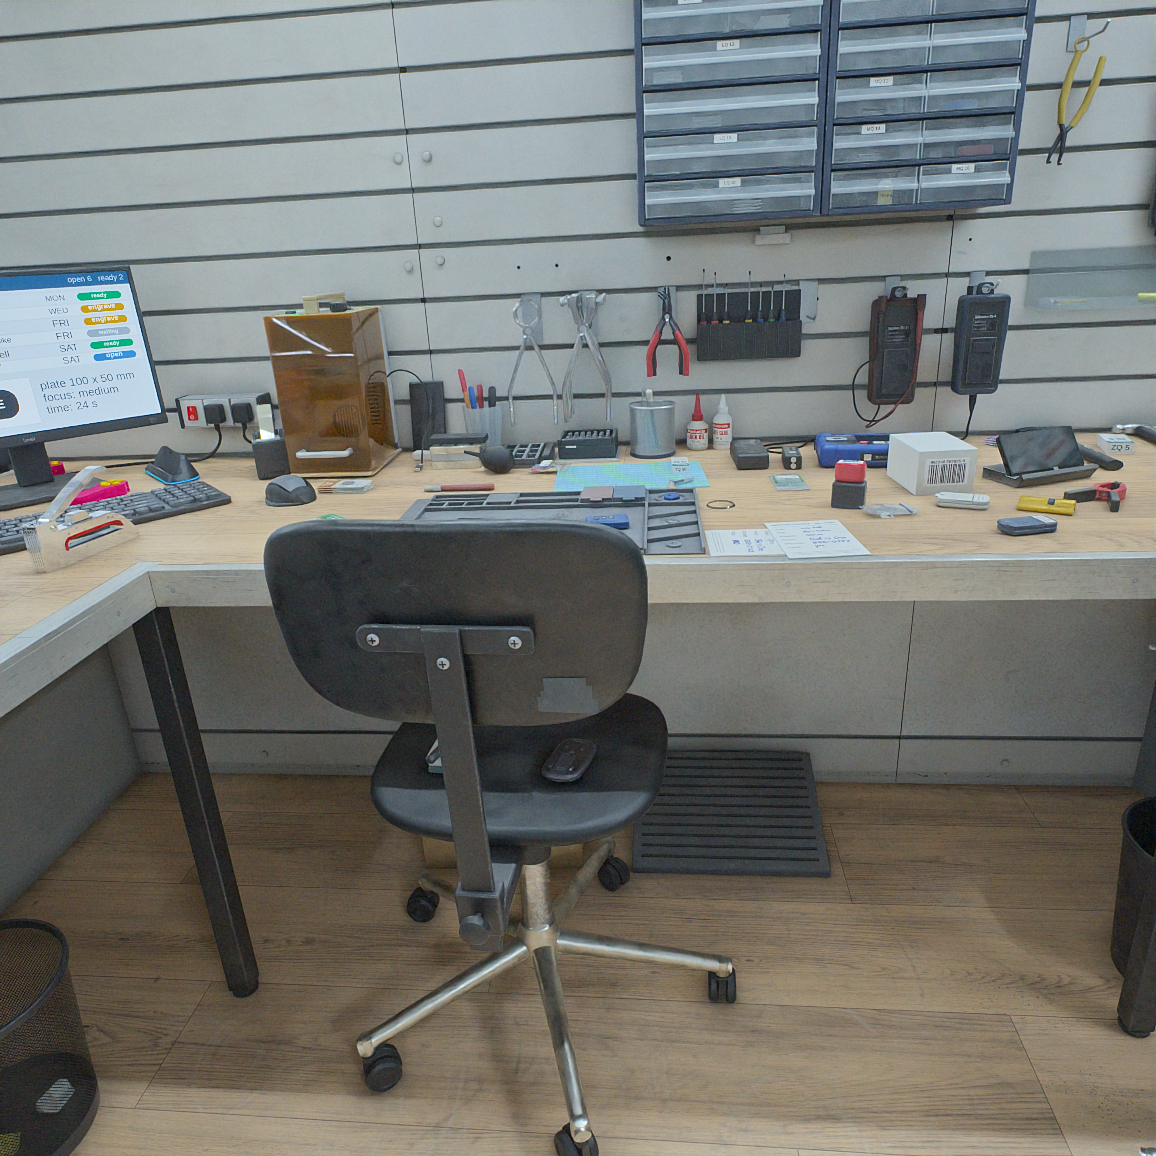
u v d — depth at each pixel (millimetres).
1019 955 1491
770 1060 1325
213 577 1160
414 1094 1301
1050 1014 1377
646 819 1818
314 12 1521
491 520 847
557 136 1547
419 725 1346
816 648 1871
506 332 1685
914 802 1906
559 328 1672
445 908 1669
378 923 1641
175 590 1172
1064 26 1413
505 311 1670
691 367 1675
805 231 1565
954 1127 1211
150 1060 1381
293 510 1413
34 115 1621
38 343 1548
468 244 1641
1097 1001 1395
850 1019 1387
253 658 2021
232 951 1451
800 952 1522
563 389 1598
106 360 1626
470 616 888
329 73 1549
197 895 1739
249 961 1483
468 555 857
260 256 1687
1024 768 1930
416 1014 1309
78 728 1944
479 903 1029
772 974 1480
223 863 1400
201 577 1161
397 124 1566
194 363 1780
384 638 899
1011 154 1359
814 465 1519
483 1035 1393
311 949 1587
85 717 1968
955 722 1904
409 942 1591
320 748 2099
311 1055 1374
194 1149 1237
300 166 1608
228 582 1160
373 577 887
